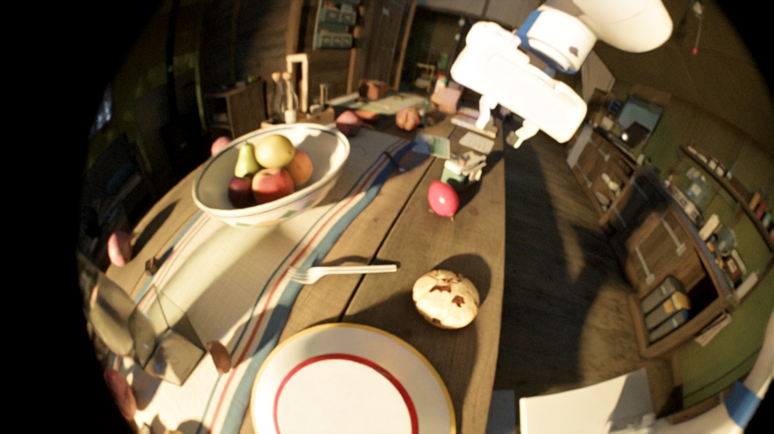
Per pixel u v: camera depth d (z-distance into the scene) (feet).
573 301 4.276
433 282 0.889
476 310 0.871
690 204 3.075
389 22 6.225
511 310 3.828
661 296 3.611
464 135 2.471
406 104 3.002
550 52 0.593
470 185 1.654
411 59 17.783
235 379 0.444
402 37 8.129
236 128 3.795
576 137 12.112
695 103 3.250
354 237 1.056
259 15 2.505
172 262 0.576
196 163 4.412
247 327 0.598
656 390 2.666
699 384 1.770
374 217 1.184
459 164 1.384
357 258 0.976
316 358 0.516
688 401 1.812
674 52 2.482
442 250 1.133
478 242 1.236
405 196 1.375
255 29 2.816
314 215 1.083
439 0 8.792
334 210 1.143
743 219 1.699
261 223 0.745
